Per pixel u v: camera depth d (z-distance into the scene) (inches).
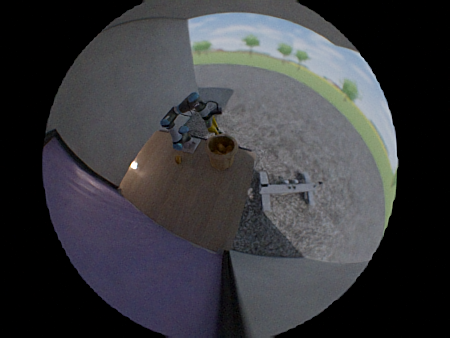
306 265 22.78
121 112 36.54
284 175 69.30
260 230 52.51
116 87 26.78
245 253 45.62
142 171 37.32
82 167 15.18
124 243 7.90
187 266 11.42
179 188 33.66
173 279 6.77
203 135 90.96
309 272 15.02
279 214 56.18
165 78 54.85
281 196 61.90
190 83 83.41
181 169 37.26
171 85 63.51
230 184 33.94
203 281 8.56
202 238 25.77
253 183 67.70
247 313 4.10
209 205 30.76
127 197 31.47
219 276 11.10
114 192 27.23
